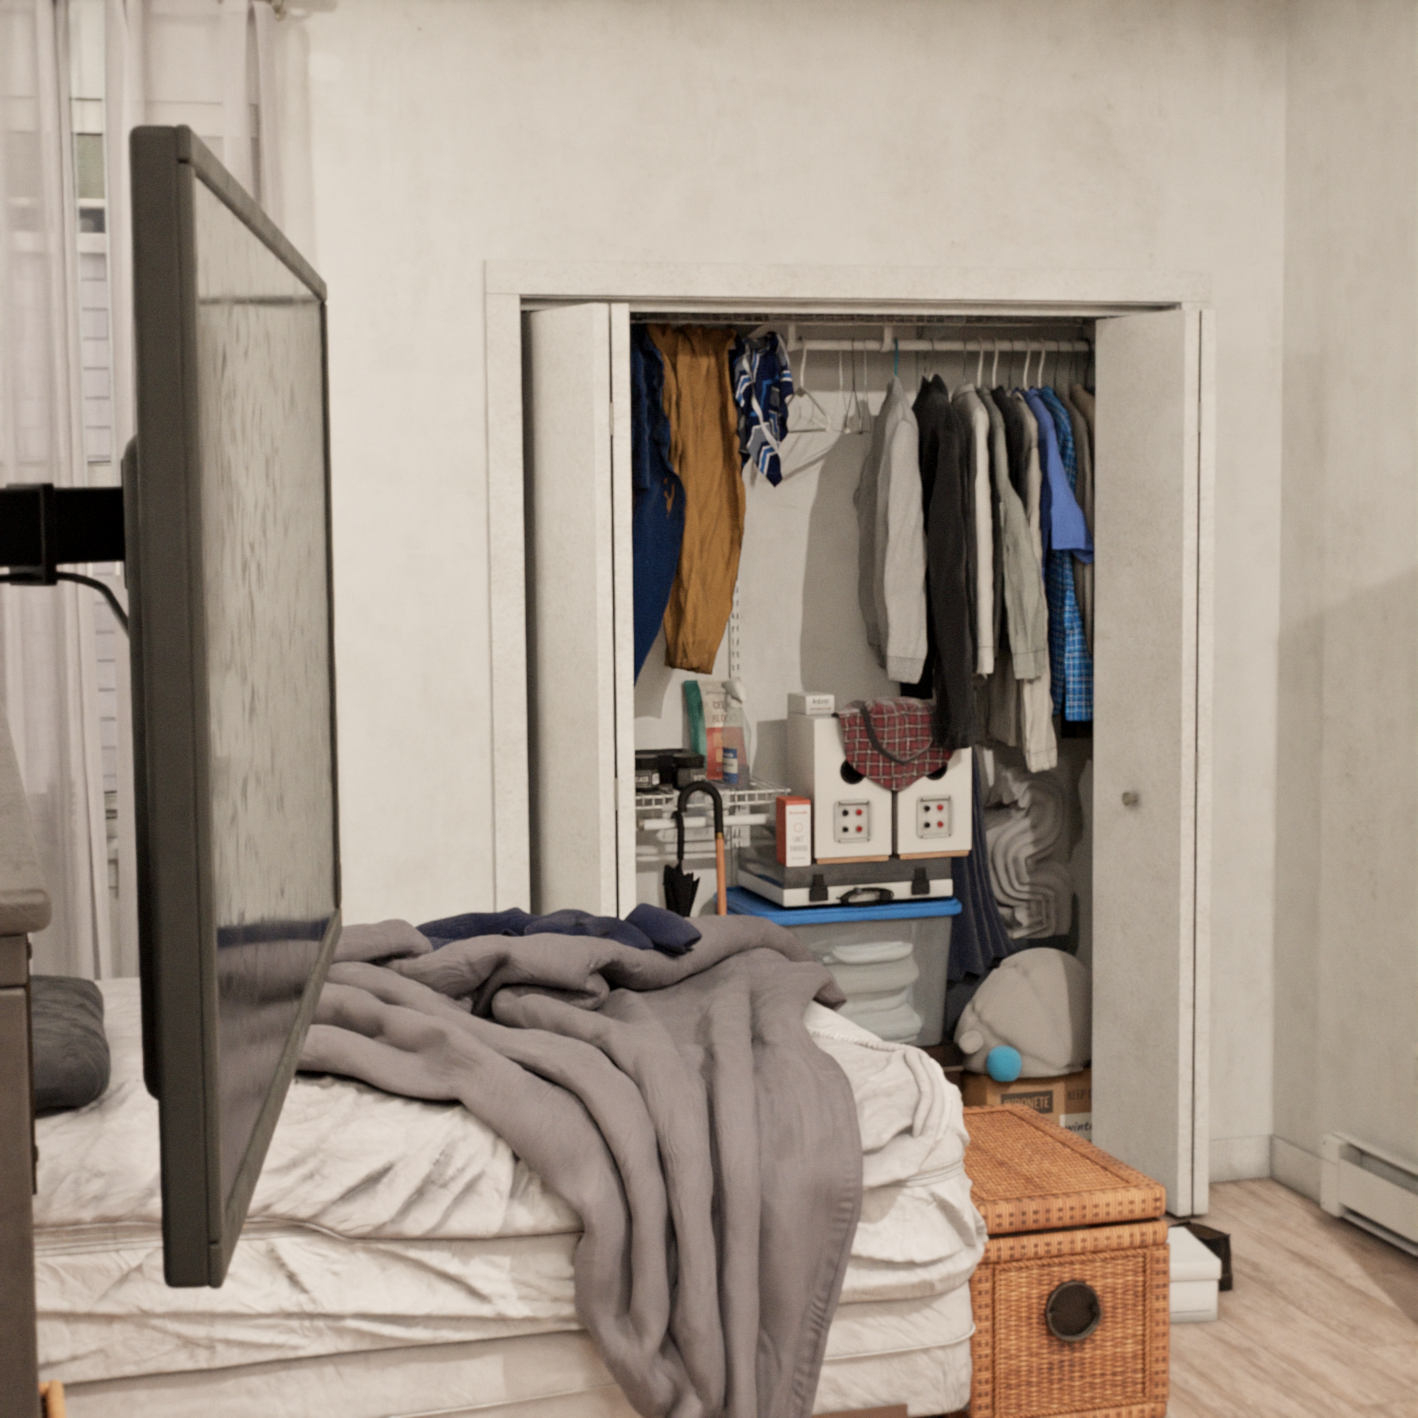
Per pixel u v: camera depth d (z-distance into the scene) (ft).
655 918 14.602
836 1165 12.238
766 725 20.497
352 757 17.018
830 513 20.497
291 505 5.767
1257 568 18.887
